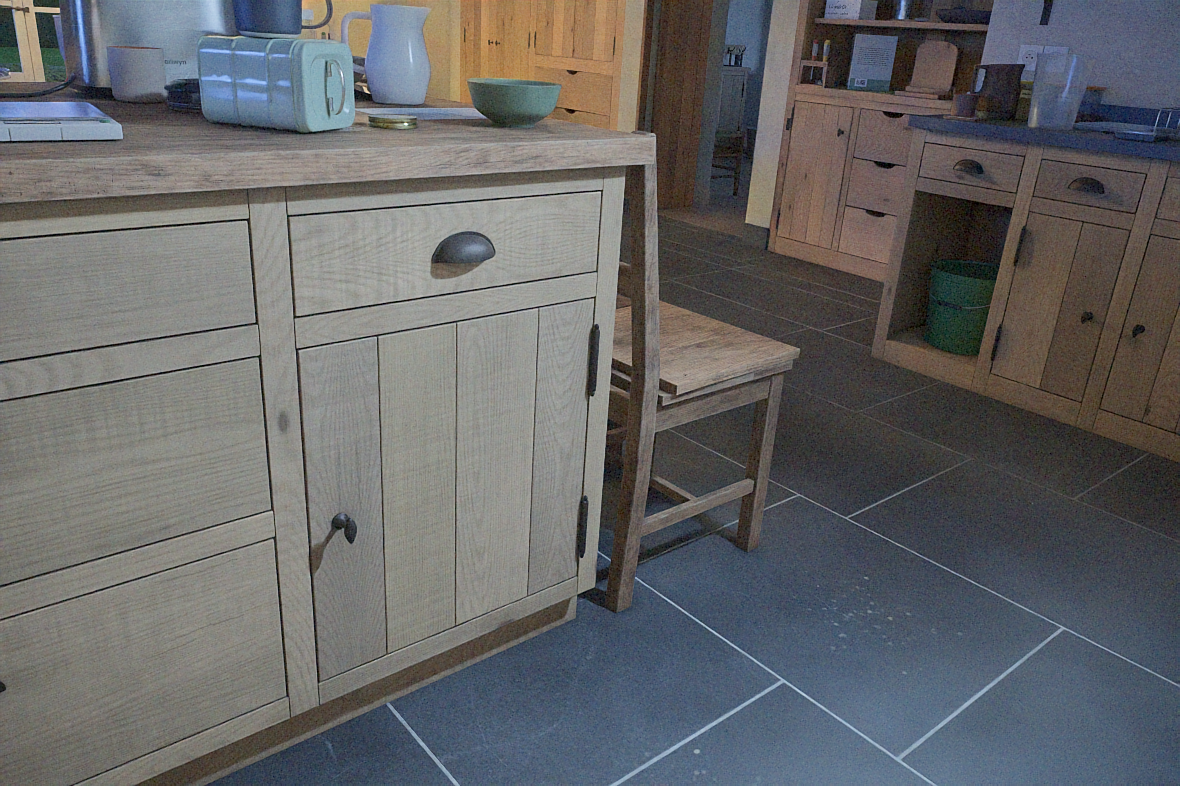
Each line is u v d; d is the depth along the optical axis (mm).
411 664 1451
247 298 1082
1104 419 2745
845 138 4403
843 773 1426
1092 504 2335
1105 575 2018
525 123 1388
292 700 1321
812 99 4504
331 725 1450
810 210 4643
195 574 1157
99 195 918
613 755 1433
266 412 1147
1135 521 2263
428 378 1290
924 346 3230
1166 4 2857
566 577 1625
